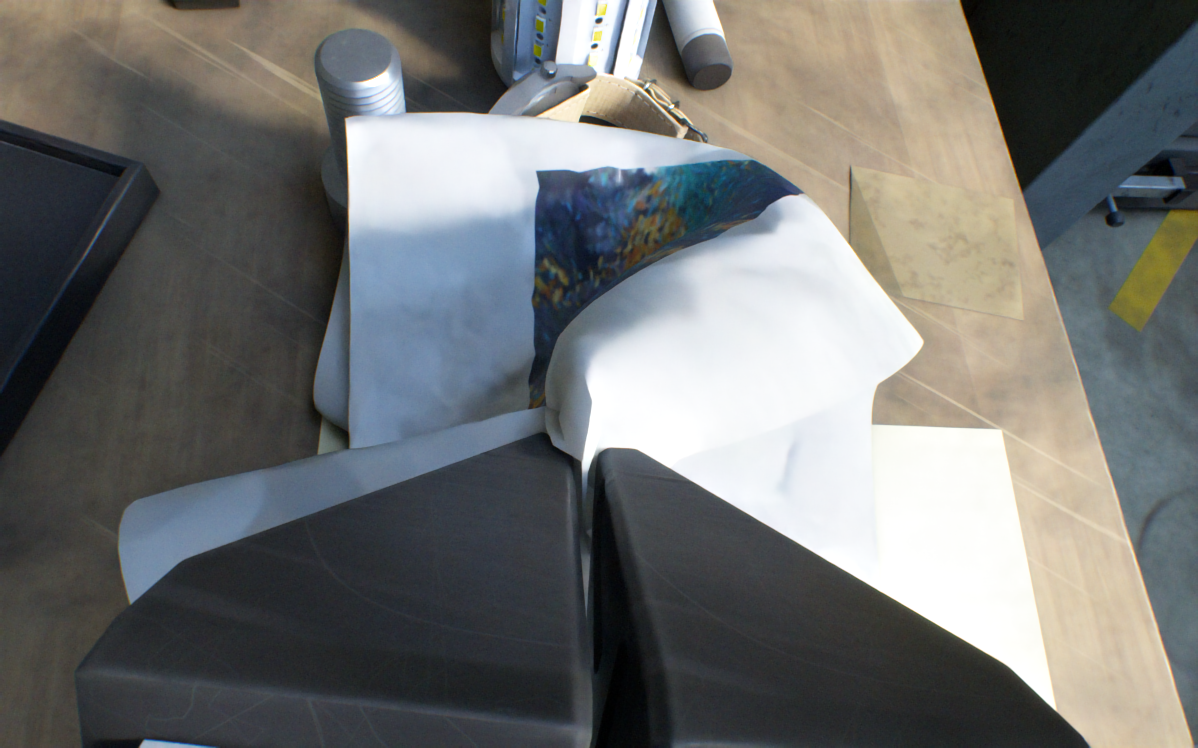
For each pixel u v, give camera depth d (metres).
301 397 0.230
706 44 0.282
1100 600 0.243
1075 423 0.264
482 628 0.051
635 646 0.055
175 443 0.221
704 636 0.055
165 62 0.265
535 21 0.249
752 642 0.055
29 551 0.205
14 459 0.213
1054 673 0.232
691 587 0.062
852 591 0.067
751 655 0.053
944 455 0.252
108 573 0.206
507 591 0.056
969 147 0.302
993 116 0.310
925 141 0.300
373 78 0.195
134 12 0.271
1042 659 0.232
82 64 0.261
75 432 0.218
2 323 0.216
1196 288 1.359
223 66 0.268
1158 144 0.924
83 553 0.207
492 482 0.080
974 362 0.267
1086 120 0.888
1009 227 0.290
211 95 0.263
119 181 0.230
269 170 0.256
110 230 0.228
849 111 0.300
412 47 0.282
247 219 0.249
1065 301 1.308
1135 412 1.248
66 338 0.224
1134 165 0.959
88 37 0.265
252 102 0.264
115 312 0.232
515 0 0.244
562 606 0.055
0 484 0.210
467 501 0.073
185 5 0.273
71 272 0.218
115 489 0.214
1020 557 0.243
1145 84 0.826
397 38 0.283
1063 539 0.248
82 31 0.265
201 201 0.249
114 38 0.266
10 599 0.201
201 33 0.272
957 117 0.307
